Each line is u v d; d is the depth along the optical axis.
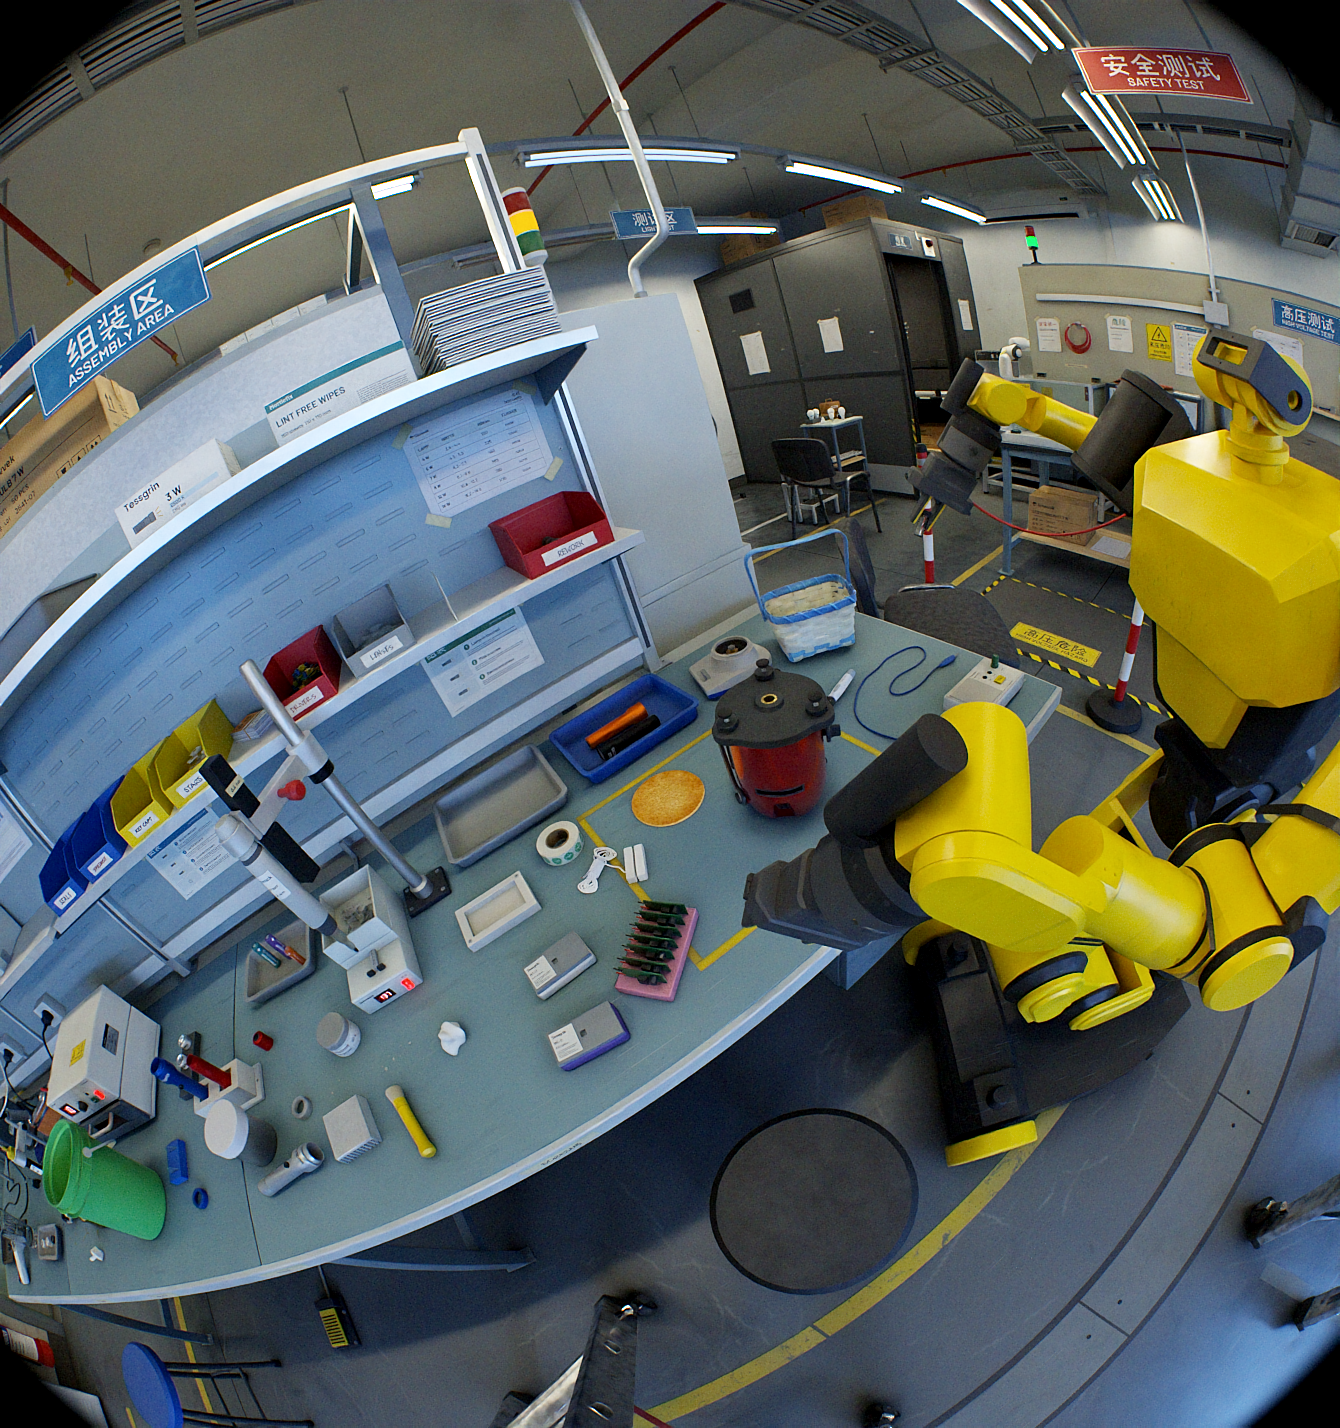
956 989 0.933
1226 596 0.237
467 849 0.838
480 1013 0.586
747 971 0.555
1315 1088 0.337
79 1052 0.379
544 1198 0.911
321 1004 0.635
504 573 0.835
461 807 0.934
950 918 0.239
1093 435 0.393
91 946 0.575
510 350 0.523
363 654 0.647
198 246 0.311
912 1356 0.418
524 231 0.718
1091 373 1.830
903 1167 0.506
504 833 0.809
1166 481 0.276
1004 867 0.202
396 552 0.760
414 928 0.728
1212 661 0.278
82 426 0.426
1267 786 0.348
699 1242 0.773
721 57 1.028
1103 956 0.728
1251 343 0.120
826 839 0.349
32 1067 0.420
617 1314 0.590
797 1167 0.553
